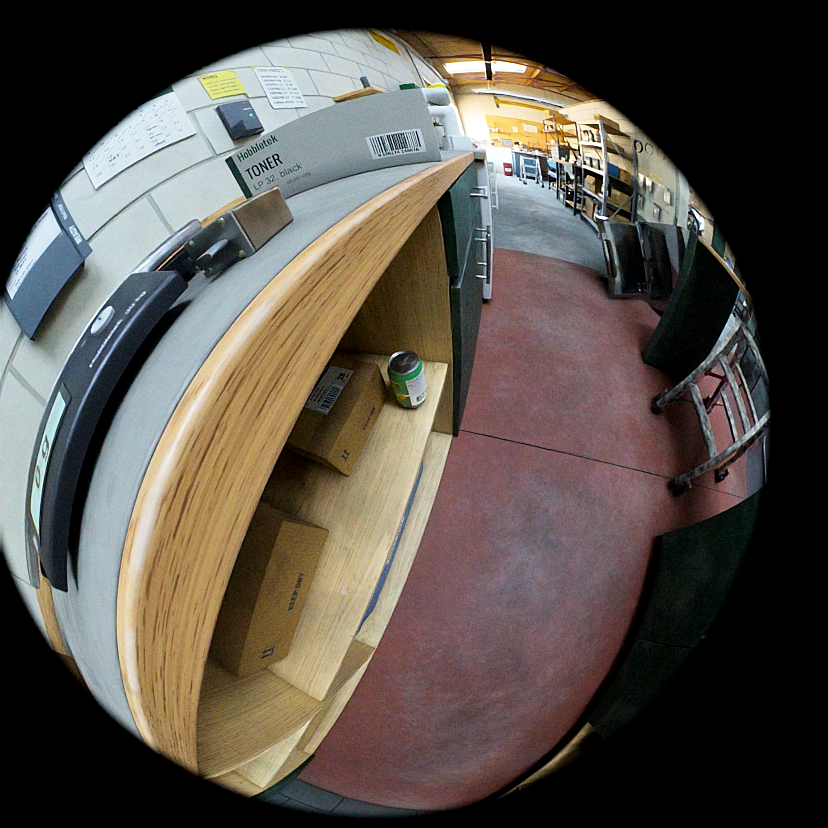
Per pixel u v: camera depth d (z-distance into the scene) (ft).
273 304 0.200
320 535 1.326
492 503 2.648
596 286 3.764
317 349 0.274
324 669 0.974
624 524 1.888
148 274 0.254
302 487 1.609
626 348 2.903
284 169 0.748
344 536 1.385
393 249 0.385
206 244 0.288
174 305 0.366
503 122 7.340
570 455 2.580
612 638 1.163
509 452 2.865
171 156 0.515
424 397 1.592
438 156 0.653
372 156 0.698
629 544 1.731
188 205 0.965
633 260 2.543
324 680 0.930
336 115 0.468
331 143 0.627
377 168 0.761
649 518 1.723
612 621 1.316
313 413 1.449
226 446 0.187
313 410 1.460
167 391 0.178
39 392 0.388
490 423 3.115
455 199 0.815
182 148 0.533
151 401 0.185
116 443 0.185
